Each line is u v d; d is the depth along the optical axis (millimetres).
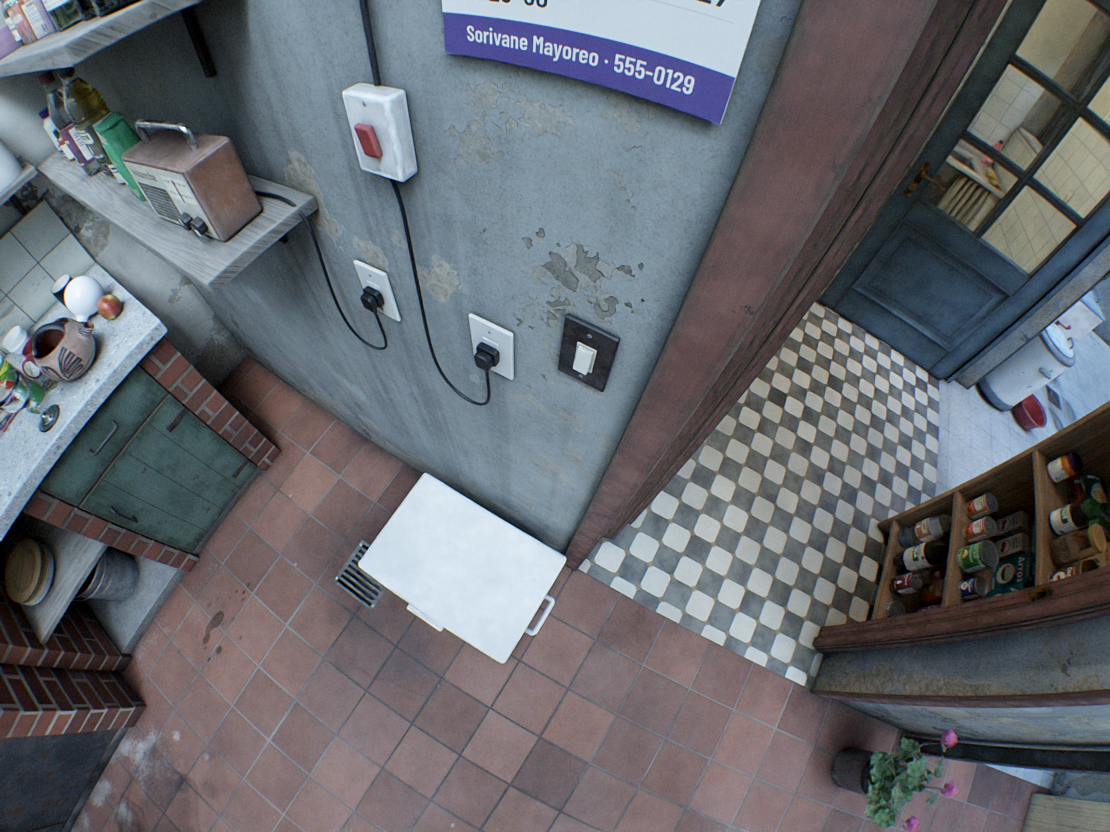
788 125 225
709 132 271
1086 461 845
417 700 1357
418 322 738
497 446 1014
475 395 853
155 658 1295
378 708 1331
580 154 341
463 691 1385
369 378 1134
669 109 272
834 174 232
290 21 332
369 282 692
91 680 1049
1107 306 2522
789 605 1566
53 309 974
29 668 820
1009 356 1830
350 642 1430
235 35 372
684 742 1325
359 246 638
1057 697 500
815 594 1587
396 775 1226
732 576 1618
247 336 1633
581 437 758
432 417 1101
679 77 242
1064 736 615
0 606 815
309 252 741
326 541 1596
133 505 1118
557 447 843
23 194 743
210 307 1646
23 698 708
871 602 1568
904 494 1812
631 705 1387
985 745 911
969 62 246
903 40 148
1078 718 520
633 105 283
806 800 1201
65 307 978
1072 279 1317
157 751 1125
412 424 1251
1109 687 397
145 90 549
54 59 213
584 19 236
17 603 904
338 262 715
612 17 227
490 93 328
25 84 582
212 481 1431
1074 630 541
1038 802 1004
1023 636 672
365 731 1288
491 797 1216
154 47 439
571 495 1013
